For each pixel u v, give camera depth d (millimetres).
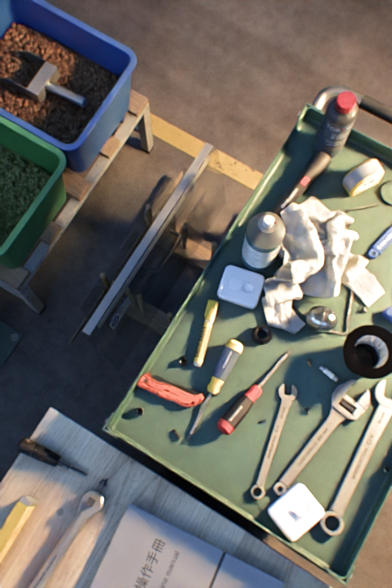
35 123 1919
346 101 1277
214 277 1385
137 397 1327
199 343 1339
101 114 1805
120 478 1323
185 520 1303
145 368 1321
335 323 1321
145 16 2474
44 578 1261
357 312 1362
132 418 1317
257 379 1332
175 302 2212
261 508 1274
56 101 1933
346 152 1448
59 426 1349
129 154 2344
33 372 2163
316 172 1406
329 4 2473
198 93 2397
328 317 1313
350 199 1422
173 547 1274
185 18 2470
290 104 2380
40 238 1956
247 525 2041
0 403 2140
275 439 1298
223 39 2447
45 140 1791
